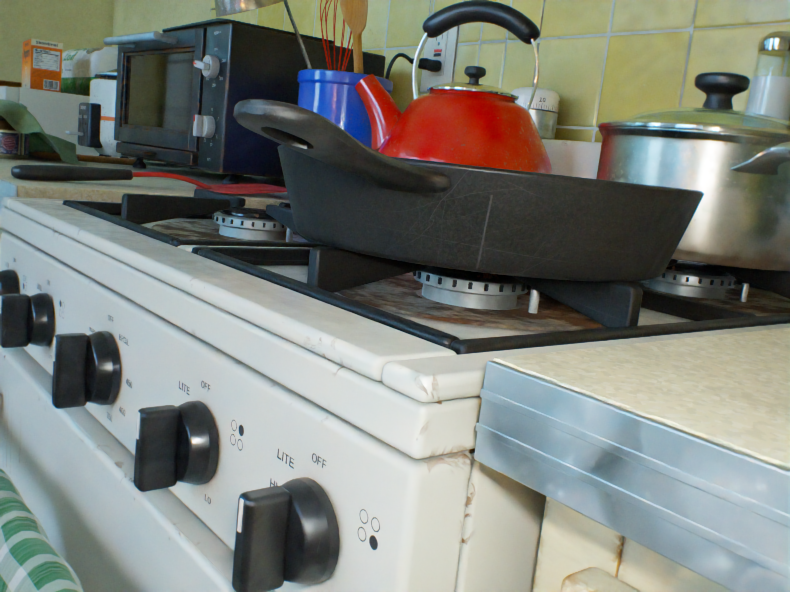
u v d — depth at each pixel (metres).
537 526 0.323
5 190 0.772
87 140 1.486
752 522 0.194
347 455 0.304
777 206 0.562
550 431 0.243
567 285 0.432
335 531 0.306
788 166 0.559
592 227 0.380
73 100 1.757
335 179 0.400
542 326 0.425
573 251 0.383
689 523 0.206
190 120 1.130
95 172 0.857
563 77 1.006
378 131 0.861
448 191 0.370
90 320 0.538
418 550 0.282
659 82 0.899
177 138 1.165
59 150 1.271
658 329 0.404
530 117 0.821
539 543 0.326
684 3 0.873
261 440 0.356
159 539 0.420
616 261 0.397
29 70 1.756
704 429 0.211
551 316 0.465
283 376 0.340
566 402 0.238
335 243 0.418
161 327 0.443
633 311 0.403
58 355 0.485
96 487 0.499
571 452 0.237
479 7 0.819
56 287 0.598
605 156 0.631
